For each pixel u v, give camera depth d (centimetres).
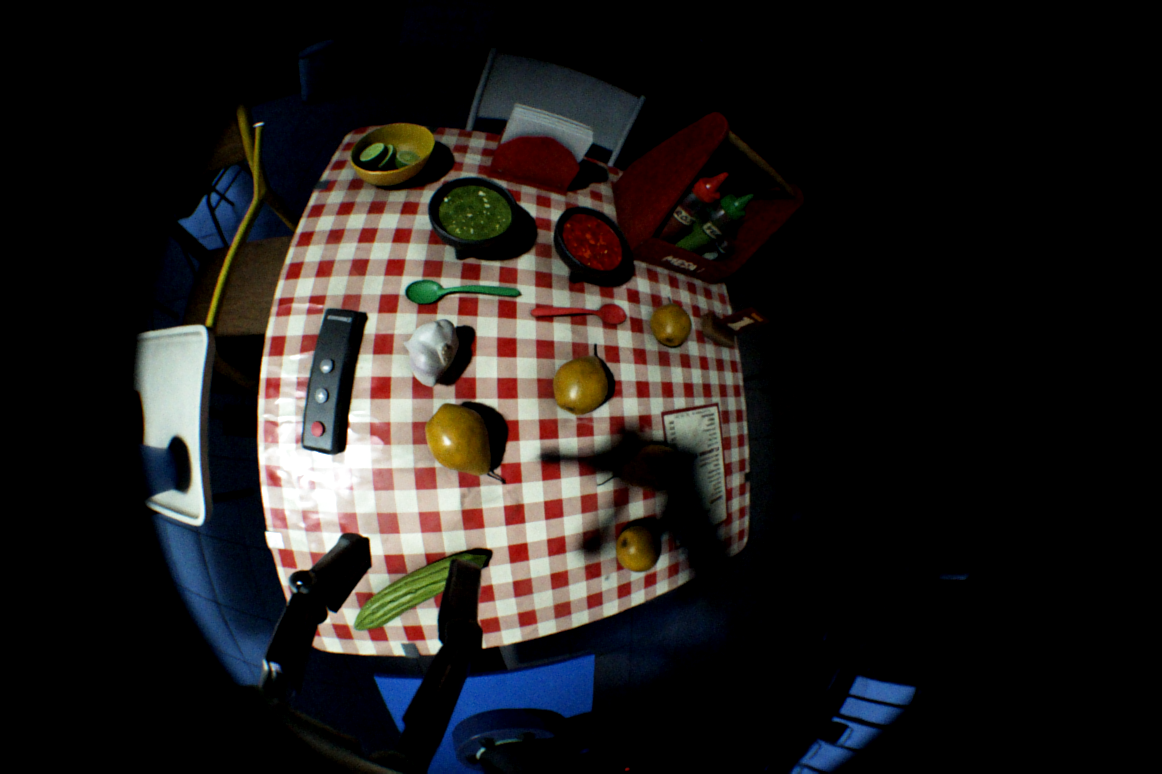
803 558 152.1
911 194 129.2
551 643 98.6
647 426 42.2
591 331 40.0
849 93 137.2
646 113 192.7
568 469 35.9
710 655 139.9
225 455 50.5
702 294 52.9
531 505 33.2
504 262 35.6
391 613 20.7
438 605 26.0
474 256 33.8
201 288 19.9
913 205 132.5
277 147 56.3
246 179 49.0
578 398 31.6
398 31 57.1
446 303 31.6
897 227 164.3
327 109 69.0
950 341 121.7
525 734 22.3
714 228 38.4
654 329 42.1
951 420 82.6
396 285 29.0
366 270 27.2
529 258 37.3
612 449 39.1
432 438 24.8
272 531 18.0
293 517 19.9
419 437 28.6
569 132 30.0
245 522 50.9
